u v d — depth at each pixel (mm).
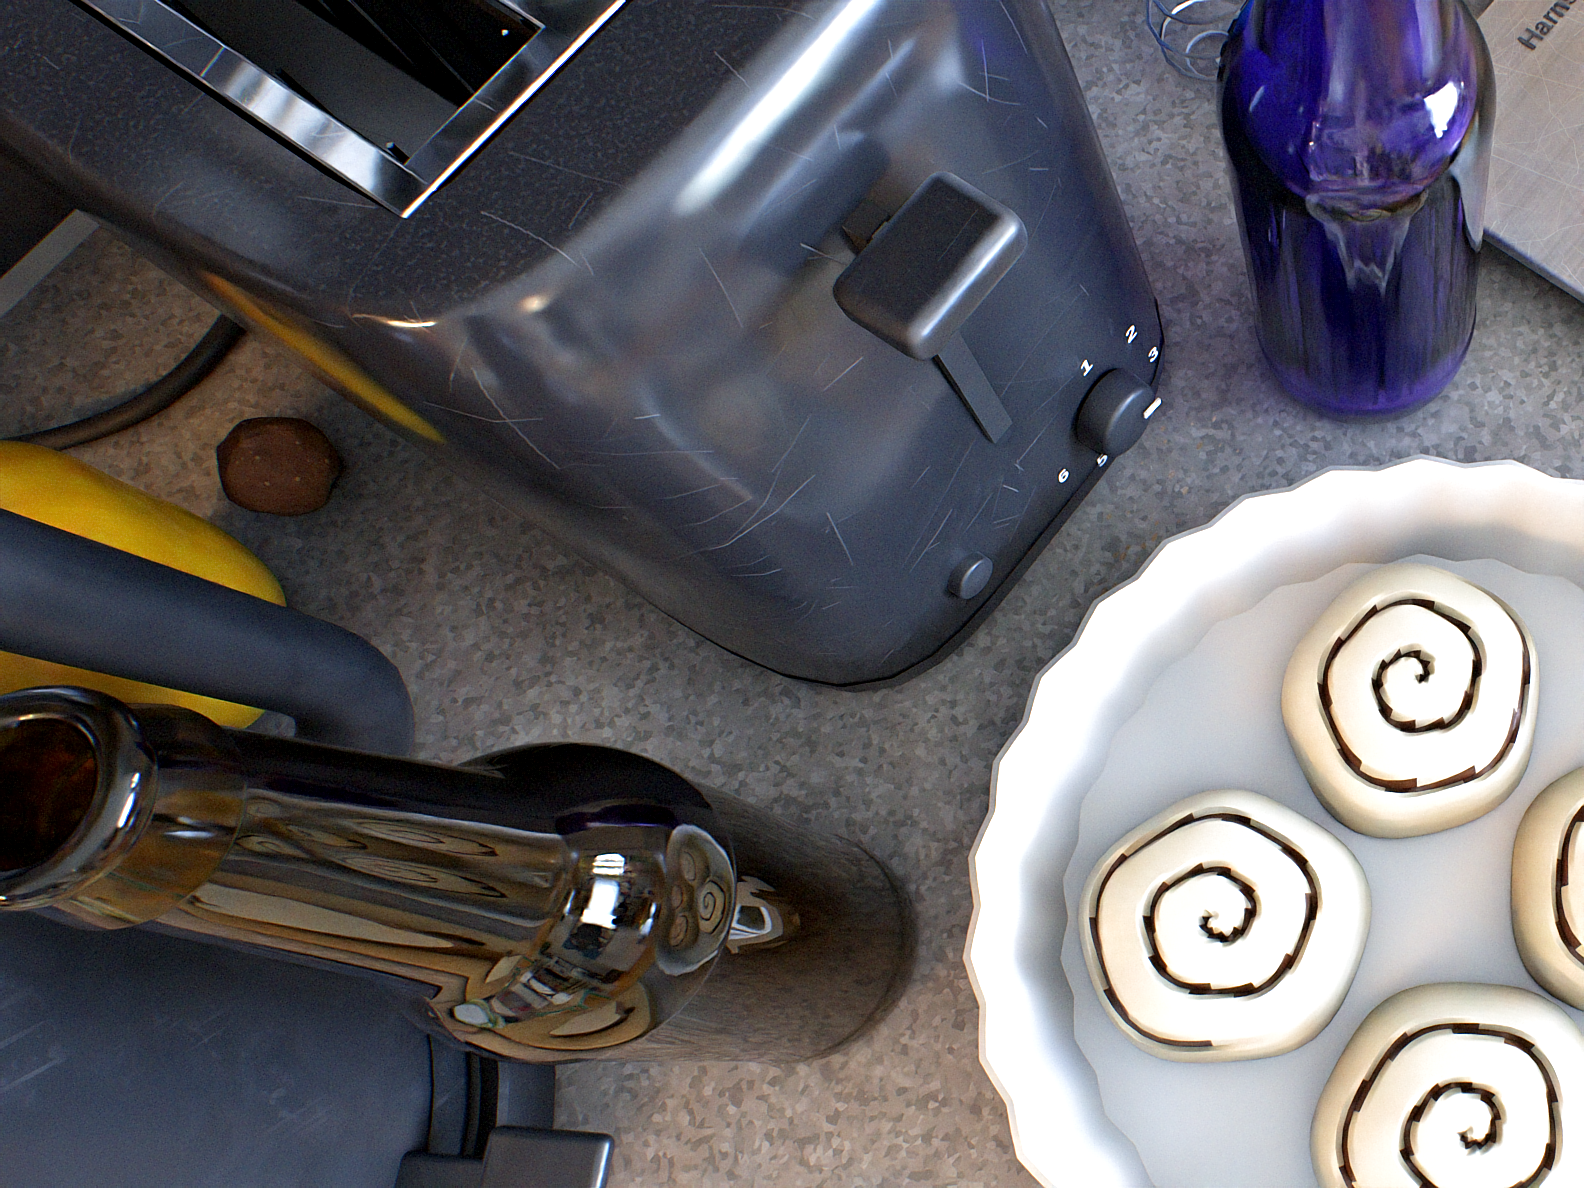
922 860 383
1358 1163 328
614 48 231
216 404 424
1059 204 312
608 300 228
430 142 225
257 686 283
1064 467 381
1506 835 377
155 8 233
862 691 396
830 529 306
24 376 427
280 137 226
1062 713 362
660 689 397
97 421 415
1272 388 423
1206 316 430
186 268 232
